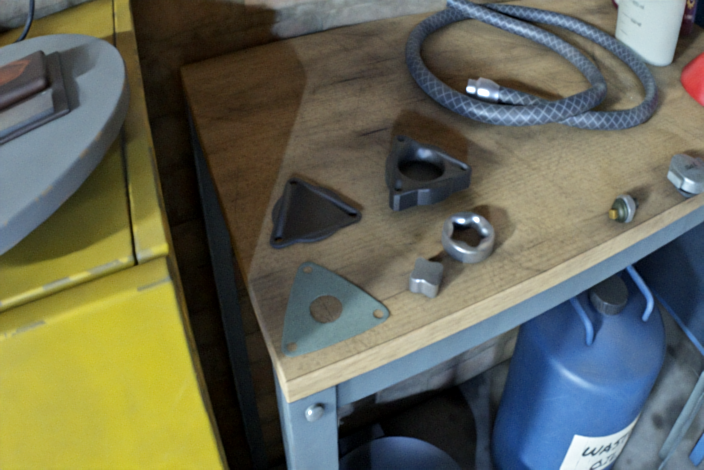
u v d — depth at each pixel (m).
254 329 0.954
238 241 0.439
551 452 0.960
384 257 0.425
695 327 1.130
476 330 0.416
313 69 0.641
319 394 0.366
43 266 0.269
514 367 1.026
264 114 0.572
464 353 1.273
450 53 0.673
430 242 0.436
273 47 0.687
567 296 0.455
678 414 1.215
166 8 0.625
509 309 0.423
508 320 0.430
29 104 0.301
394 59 0.658
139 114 0.375
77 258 0.274
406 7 0.764
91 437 0.297
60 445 0.289
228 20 0.670
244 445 1.105
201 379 0.340
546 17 0.745
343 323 0.381
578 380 0.854
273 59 0.663
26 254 0.276
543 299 0.439
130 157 0.337
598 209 0.463
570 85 0.625
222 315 0.846
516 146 0.530
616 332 0.885
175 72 0.673
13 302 0.254
